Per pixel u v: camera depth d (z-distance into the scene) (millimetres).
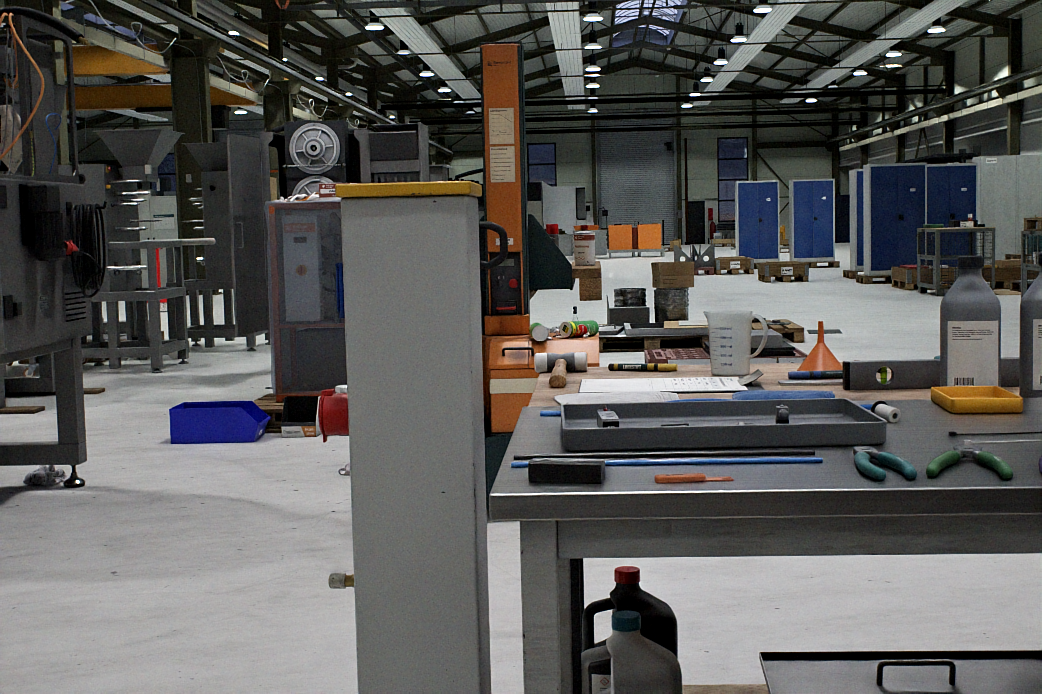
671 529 1524
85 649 4058
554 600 1529
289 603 4499
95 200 11941
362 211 2114
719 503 1481
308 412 8239
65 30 6139
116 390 10785
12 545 5452
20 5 19280
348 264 2122
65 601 4596
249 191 9374
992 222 27234
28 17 6218
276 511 5979
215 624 4280
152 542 5440
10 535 5635
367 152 9543
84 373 12177
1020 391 2299
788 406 1979
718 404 1980
